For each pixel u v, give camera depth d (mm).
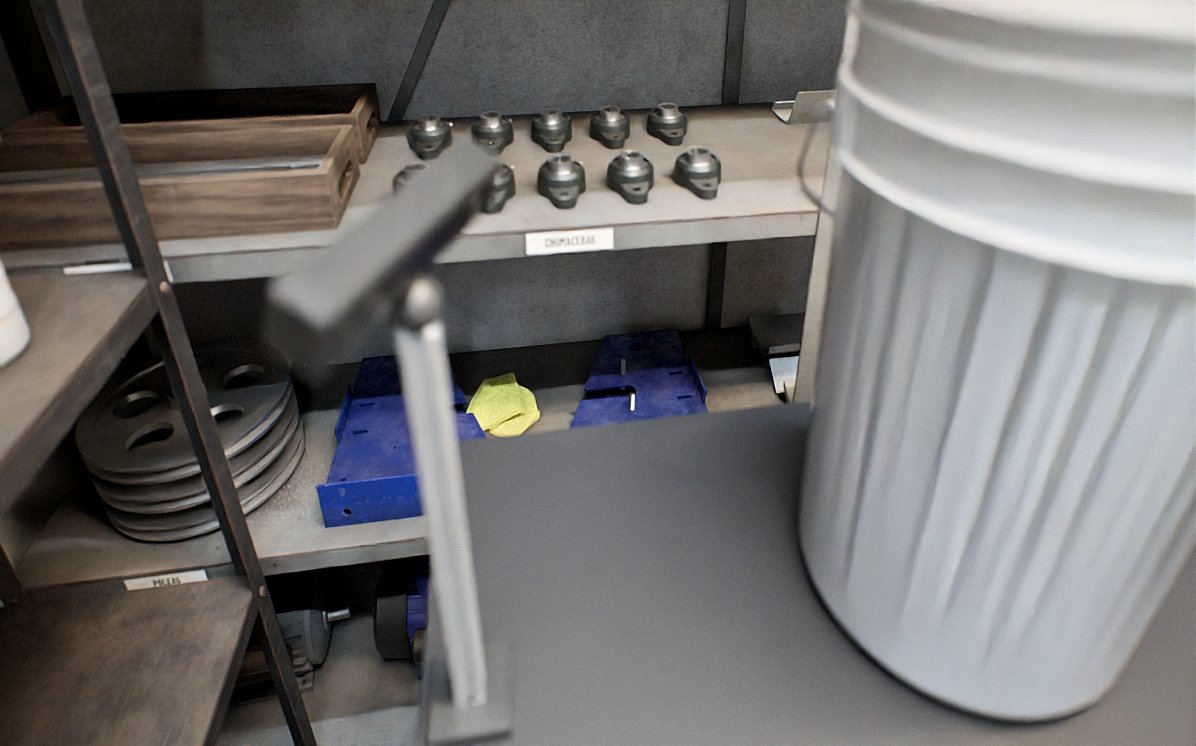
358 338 289
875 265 411
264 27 1090
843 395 468
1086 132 302
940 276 370
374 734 1235
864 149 409
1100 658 442
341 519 1019
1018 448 375
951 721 478
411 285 326
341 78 1141
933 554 434
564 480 664
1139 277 315
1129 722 478
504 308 1376
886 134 385
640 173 899
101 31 1058
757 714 482
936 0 324
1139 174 294
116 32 1062
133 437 1002
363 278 277
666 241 858
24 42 1036
